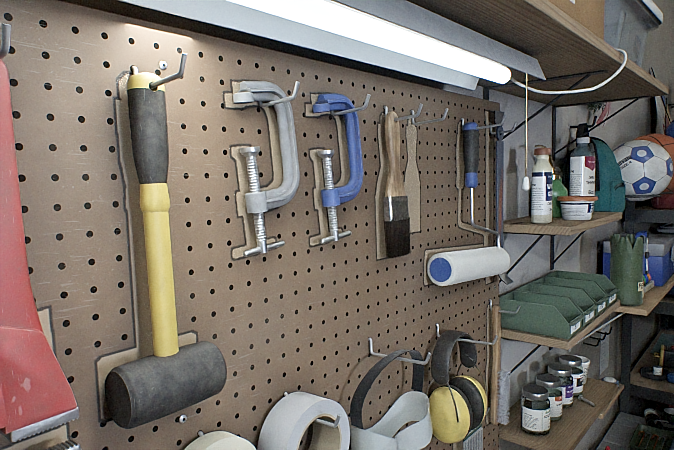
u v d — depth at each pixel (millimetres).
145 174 460
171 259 481
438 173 919
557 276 1539
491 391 1107
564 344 1103
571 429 1218
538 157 1160
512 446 1368
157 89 463
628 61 974
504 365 1303
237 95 550
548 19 653
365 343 774
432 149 900
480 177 1050
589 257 1865
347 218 729
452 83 858
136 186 487
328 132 691
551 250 1532
